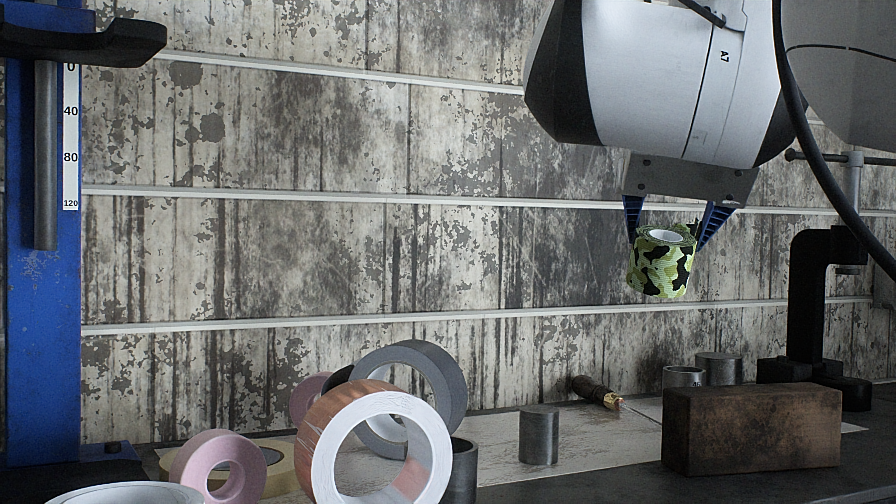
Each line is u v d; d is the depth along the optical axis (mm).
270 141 962
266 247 965
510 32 1101
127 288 898
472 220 1088
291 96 971
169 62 908
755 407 821
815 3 262
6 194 745
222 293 945
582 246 1170
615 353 1205
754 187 1316
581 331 1176
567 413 1060
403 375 1053
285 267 977
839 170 1405
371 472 801
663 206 1233
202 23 922
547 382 1153
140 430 911
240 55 942
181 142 917
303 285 988
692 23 543
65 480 716
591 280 1180
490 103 1092
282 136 968
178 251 921
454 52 1065
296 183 978
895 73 250
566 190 1153
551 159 1140
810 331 1168
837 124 280
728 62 529
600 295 1188
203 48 923
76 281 773
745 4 540
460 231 1080
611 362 1202
